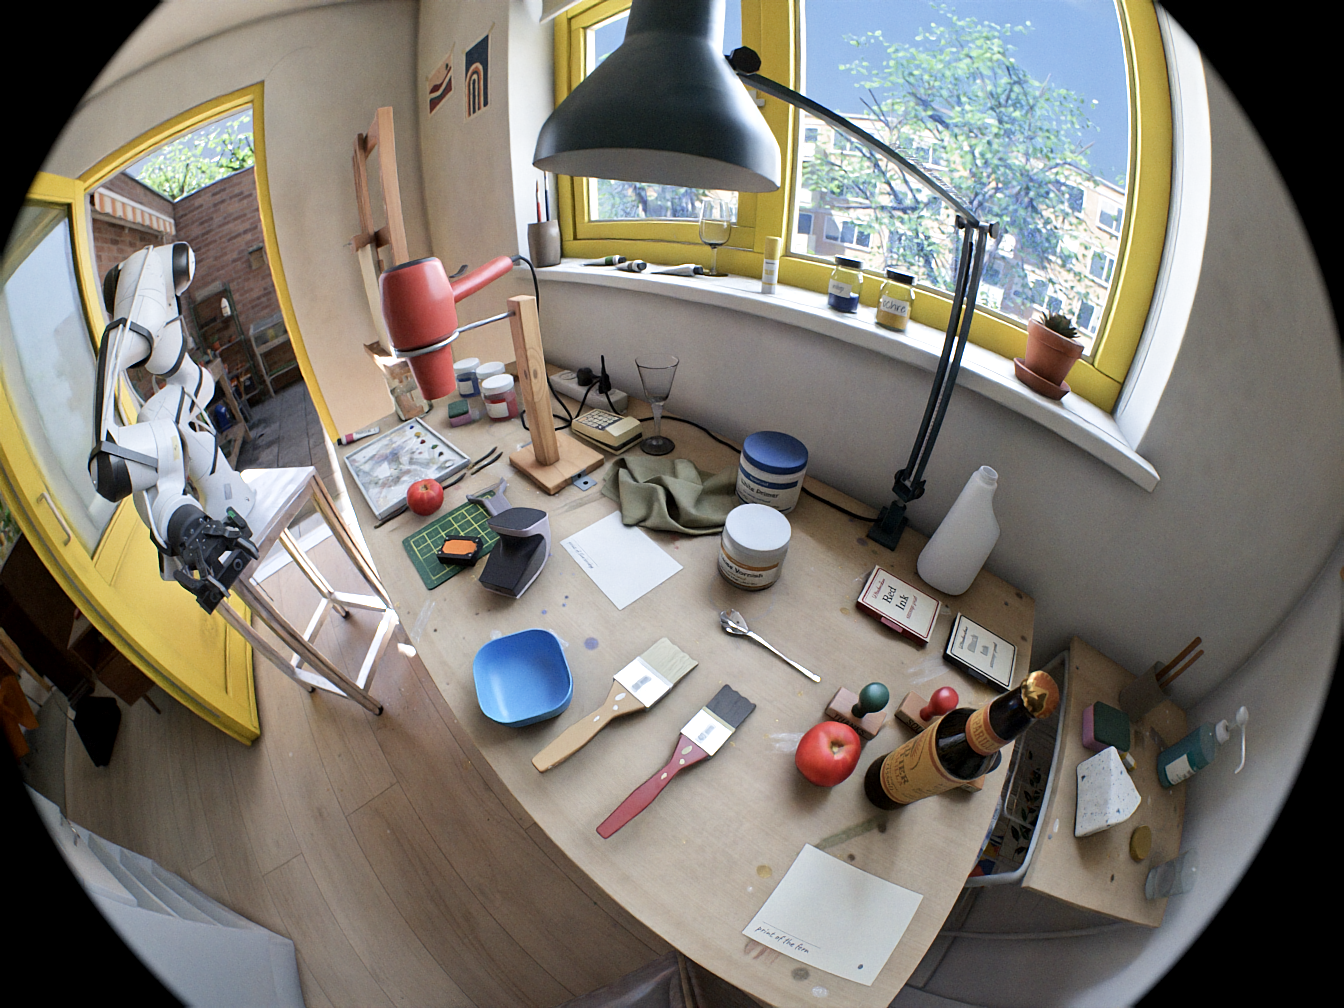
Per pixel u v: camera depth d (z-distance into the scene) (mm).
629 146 126
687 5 98
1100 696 292
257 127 480
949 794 259
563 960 472
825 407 606
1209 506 162
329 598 1126
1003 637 395
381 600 1092
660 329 769
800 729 346
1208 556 168
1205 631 168
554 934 531
